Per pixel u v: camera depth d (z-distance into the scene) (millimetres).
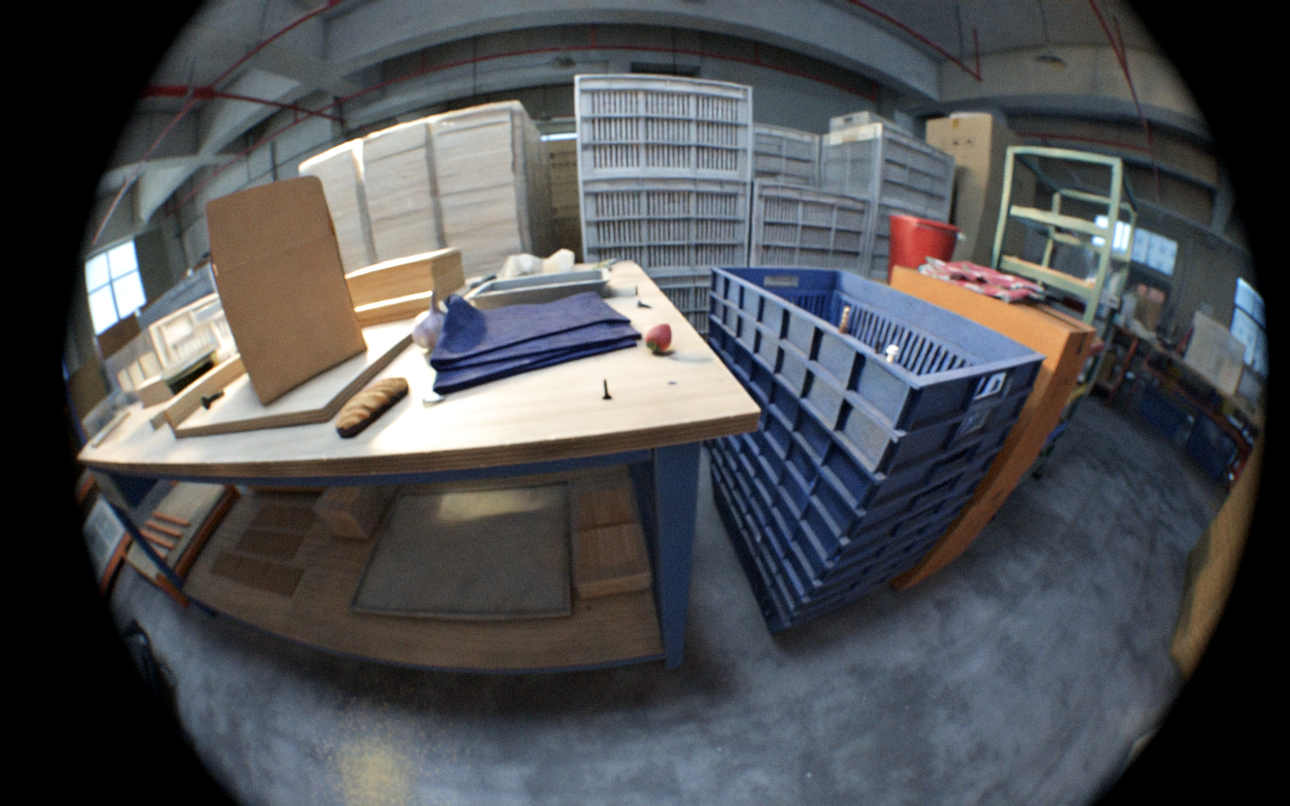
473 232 926
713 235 1097
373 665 482
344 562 578
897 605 687
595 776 380
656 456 249
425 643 465
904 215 1188
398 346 308
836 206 1111
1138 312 1489
